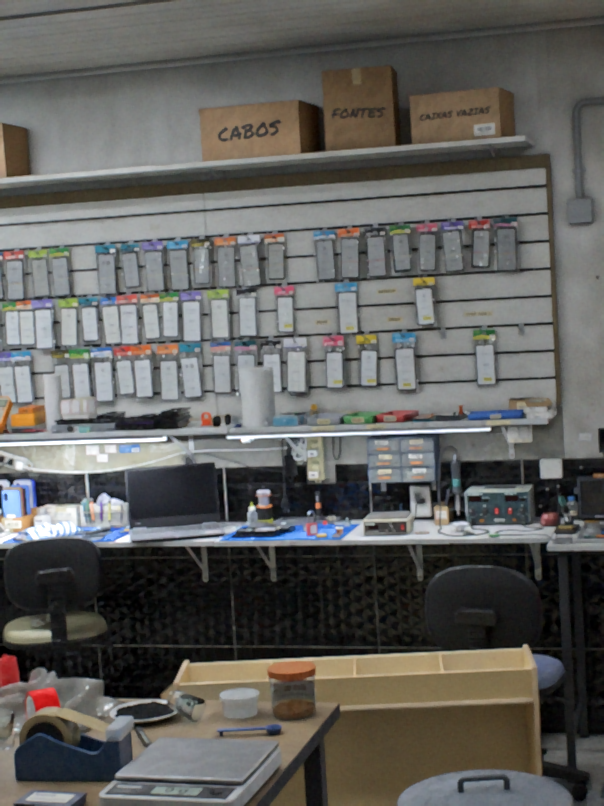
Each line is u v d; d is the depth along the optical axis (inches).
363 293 230.15
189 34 211.33
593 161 220.18
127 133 238.40
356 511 234.01
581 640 224.75
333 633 236.84
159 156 237.37
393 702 172.14
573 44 219.40
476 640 192.06
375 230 228.46
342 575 235.57
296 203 232.30
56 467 246.90
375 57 227.09
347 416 221.85
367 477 233.09
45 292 243.22
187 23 202.29
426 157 226.47
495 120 211.98
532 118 221.89
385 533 218.51
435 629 196.38
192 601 242.48
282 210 232.27
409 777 182.55
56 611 221.90
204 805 100.24
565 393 224.30
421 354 228.69
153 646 245.04
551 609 227.54
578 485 220.73
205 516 234.93
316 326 232.55
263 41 221.41
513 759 181.76
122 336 240.14
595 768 212.16
